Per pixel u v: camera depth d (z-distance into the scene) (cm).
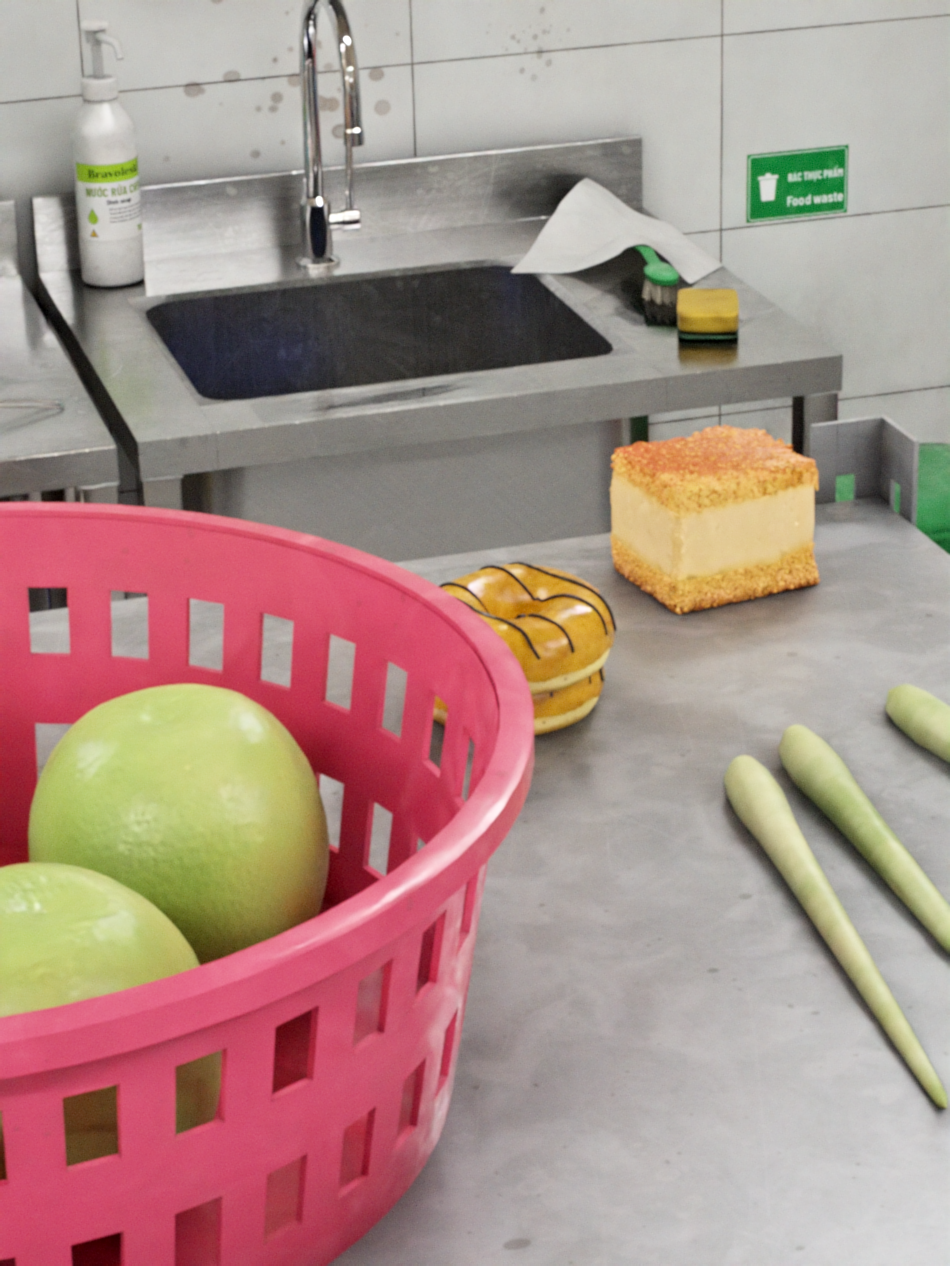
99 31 333.5
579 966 79.2
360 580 79.3
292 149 356.3
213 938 73.3
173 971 65.7
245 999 59.7
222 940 73.4
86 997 63.9
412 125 359.5
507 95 361.7
